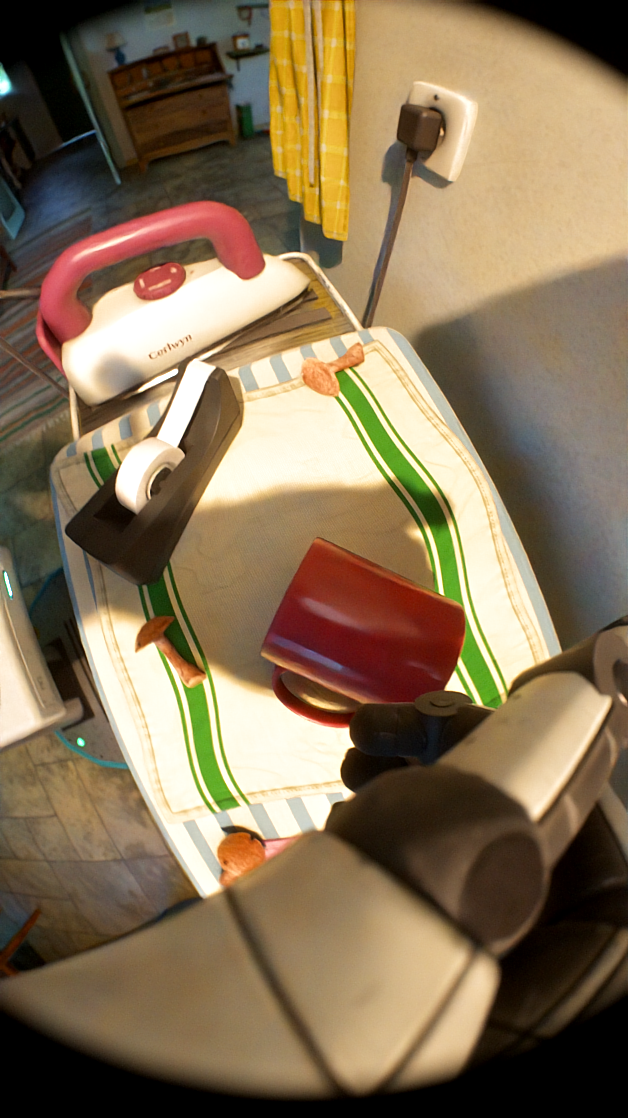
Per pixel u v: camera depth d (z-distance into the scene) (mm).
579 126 72
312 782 224
